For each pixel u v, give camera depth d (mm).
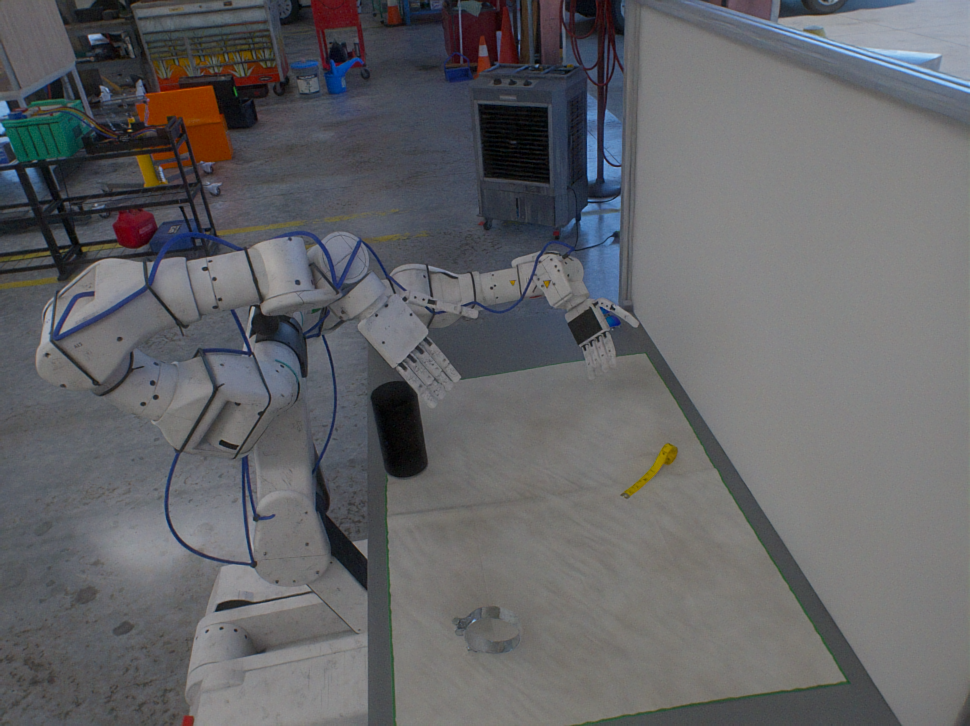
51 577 2474
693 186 1599
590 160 5782
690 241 1661
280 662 1695
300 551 1505
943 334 886
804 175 1146
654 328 2014
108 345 937
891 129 927
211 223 4849
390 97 8143
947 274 865
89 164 6758
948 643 955
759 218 1315
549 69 4262
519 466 1643
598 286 3969
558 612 1305
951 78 808
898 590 1050
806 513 1294
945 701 978
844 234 1062
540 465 1640
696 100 1518
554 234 4462
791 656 1198
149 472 2910
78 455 3037
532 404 1836
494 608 1205
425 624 1304
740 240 1405
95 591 2408
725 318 1527
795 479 1317
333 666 1673
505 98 4174
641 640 1244
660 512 1492
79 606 2360
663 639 1242
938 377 905
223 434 1134
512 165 4550
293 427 1406
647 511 1497
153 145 4272
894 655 1082
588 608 1307
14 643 2254
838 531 1194
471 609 1324
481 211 4662
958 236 839
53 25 6355
